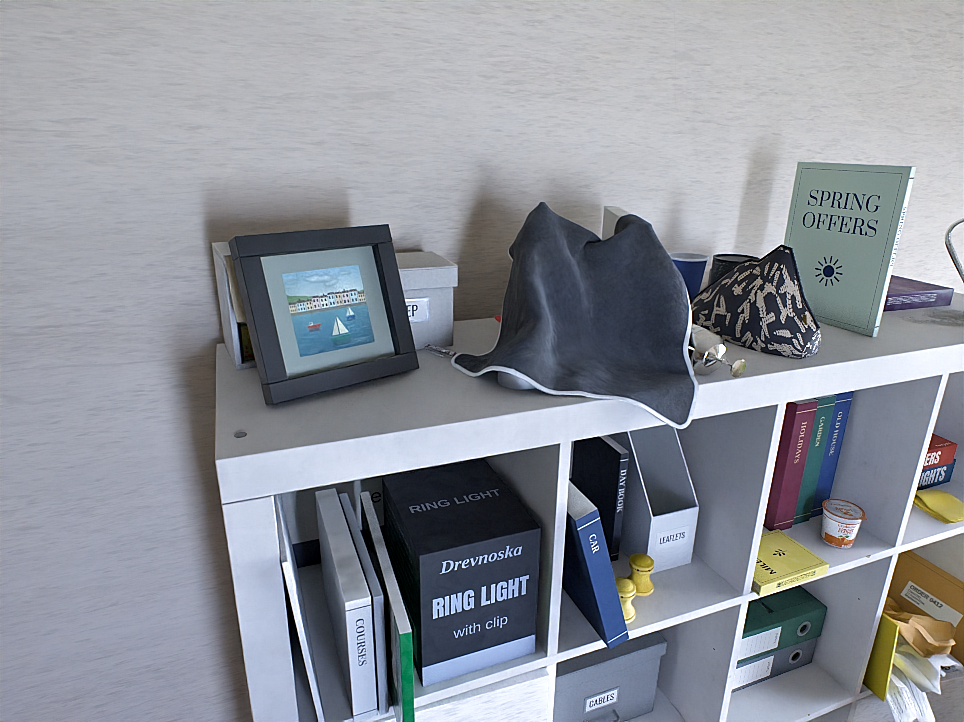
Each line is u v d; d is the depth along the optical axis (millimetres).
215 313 975
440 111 1006
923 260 1557
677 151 1194
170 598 1096
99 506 1002
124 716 1135
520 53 1024
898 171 959
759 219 1321
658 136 1168
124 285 916
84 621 1052
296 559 1044
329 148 961
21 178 831
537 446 753
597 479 1088
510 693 858
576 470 1156
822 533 1142
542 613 877
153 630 1103
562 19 1032
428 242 1067
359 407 736
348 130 963
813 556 1070
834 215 1061
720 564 1045
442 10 959
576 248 889
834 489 1234
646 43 1101
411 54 963
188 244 930
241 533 646
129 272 913
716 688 1091
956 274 1623
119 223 889
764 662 1256
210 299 966
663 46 1115
